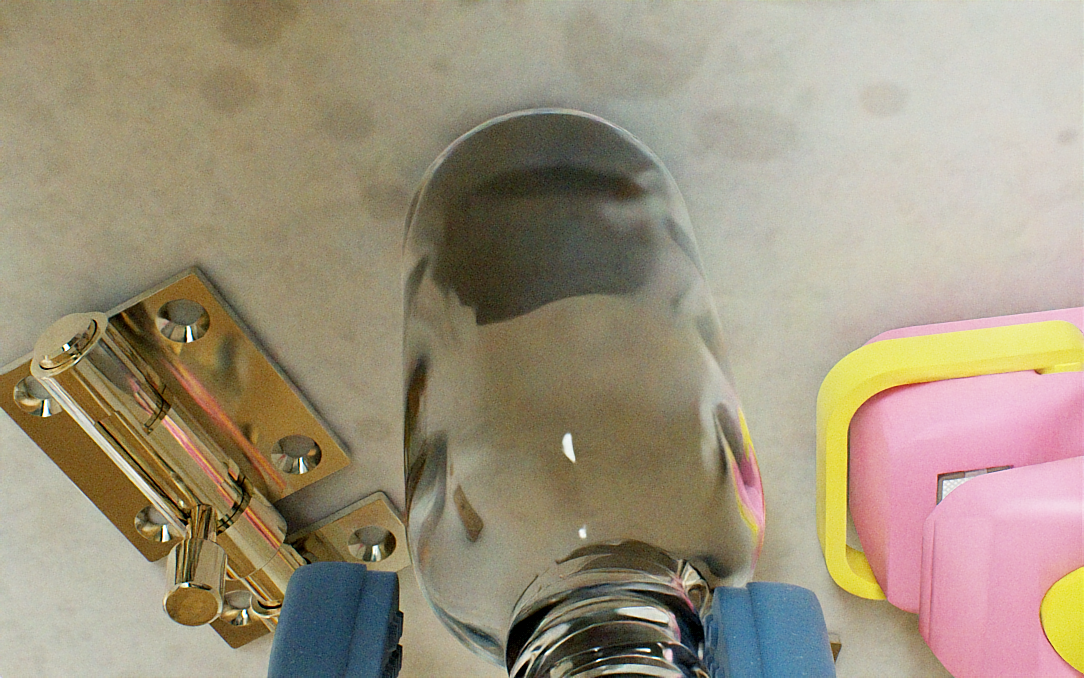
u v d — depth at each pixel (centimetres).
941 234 26.1
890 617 30.2
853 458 26.8
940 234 26.1
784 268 26.1
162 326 25.3
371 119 24.0
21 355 25.5
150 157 24.0
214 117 23.8
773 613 18.5
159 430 24.8
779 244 25.9
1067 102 25.1
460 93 24.0
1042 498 23.5
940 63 24.5
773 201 25.5
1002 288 26.7
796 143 25.0
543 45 23.7
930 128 25.1
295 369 26.1
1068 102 25.1
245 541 26.0
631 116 24.5
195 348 25.5
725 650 18.0
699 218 25.5
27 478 26.7
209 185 24.3
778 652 17.9
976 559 24.1
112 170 24.0
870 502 26.2
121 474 26.5
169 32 23.0
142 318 25.1
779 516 28.7
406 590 28.7
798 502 28.6
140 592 28.1
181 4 22.8
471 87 23.9
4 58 23.0
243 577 26.3
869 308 26.7
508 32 23.6
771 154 25.0
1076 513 23.4
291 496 27.4
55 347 24.1
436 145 24.4
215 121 23.8
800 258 26.0
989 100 25.0
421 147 24.4
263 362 25.7
